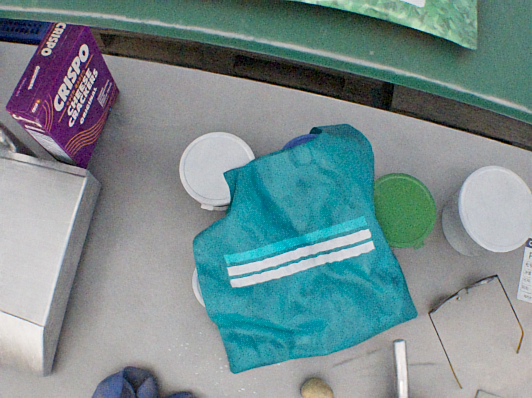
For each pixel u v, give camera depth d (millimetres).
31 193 669
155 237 762
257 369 710
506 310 736
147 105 824
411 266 755
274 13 387
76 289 737
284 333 700
